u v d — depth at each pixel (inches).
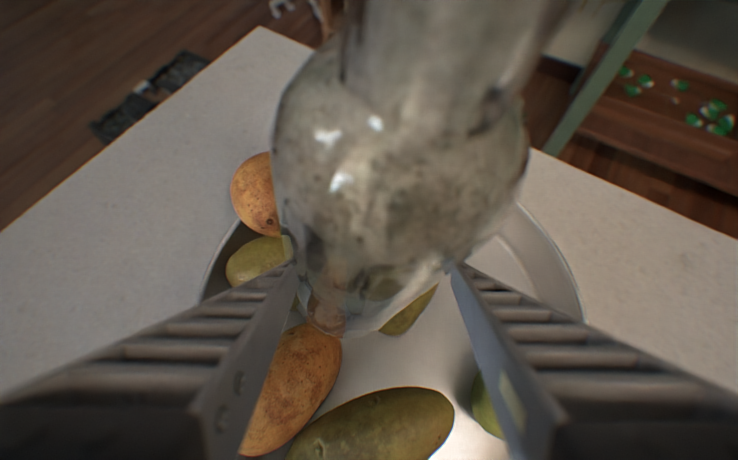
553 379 2.82
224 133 15.52
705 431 2.30
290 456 8.56
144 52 72.93
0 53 73.04
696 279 12.37
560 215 13.56
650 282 12.33
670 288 12.22
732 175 45.76
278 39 18.40
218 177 14.45
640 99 49.50
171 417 2.44
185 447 2.32
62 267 12.70
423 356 11.22
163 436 2.31
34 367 11.17
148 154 15.01
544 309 3.99
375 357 11.21
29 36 75.49
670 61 55.70
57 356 11.32
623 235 13.16
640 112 47.14
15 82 69.12
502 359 3.38
